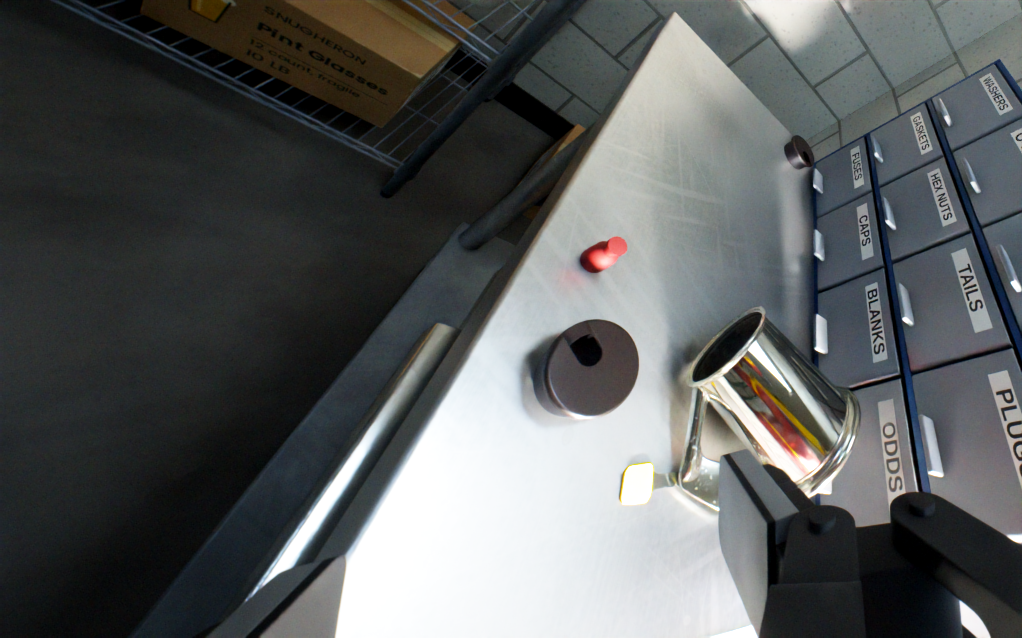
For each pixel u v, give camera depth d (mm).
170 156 685
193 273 657
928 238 488
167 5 630
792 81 1196
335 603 69
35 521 495
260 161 766
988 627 55
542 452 230
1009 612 53
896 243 513
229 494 605
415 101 1023
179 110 713
